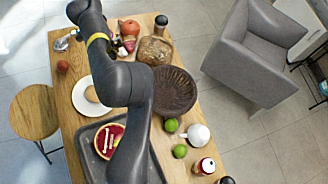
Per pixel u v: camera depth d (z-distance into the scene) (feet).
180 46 7.602
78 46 3.387
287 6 7.276
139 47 3.361
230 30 5.112
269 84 5.182
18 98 3.822
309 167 6.607
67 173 5.404
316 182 6.428
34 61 6.472
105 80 1.336
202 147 3.081
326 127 7.385
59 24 7.163
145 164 1.466
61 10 7.415
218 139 6.492
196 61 7.465
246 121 6.889
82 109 2.958
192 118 3.231
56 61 3.222
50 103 3.910
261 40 6.263
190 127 3.041
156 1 8.291
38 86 3.987
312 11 6.371
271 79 5.025
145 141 1.477
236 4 5.564
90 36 1.627
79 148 2.734
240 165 6.275
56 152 5.562
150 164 2.860
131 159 1.425
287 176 6.359
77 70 3.223
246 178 6.141
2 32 6.675
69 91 3.074
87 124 2.867
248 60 4.961
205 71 6.056
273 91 5.297
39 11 7.254
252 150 6.526
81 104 2.998
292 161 6.595
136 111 1.538
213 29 8.201
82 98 3.049
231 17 5.286
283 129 7.012
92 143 2.838
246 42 6.076
